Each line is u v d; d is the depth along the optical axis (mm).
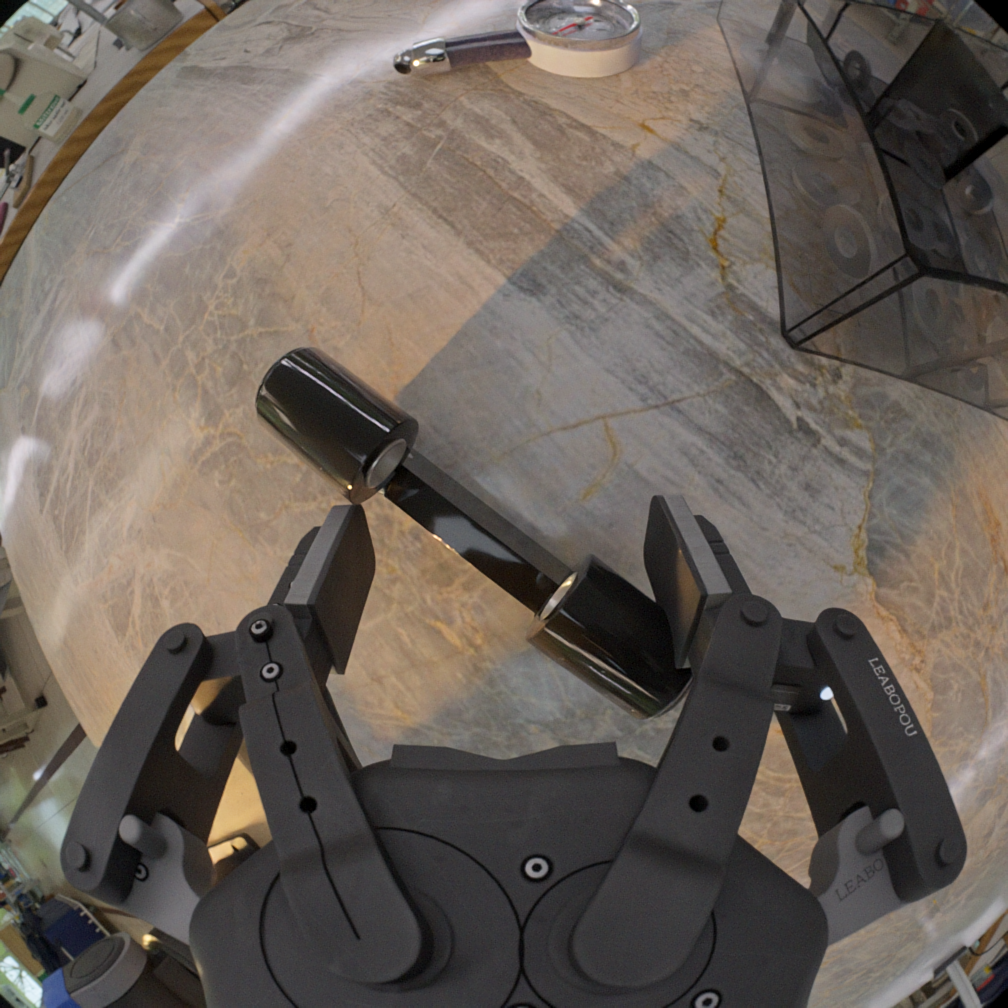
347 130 155
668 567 100
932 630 138
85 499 187
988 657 132
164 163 169
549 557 148
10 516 205
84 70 219
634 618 95
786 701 73
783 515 146
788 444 144
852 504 142
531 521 157
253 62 158
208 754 72
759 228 138
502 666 162
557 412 154
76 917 1298
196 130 165
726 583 82
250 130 161
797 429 143
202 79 164
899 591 140
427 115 150
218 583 176
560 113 144
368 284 159
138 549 182
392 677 168
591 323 150
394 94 151
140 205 173
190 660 68
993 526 129
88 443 184
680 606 91
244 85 160
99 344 180
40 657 1243
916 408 134
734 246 141
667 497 107
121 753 50
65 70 157
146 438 177
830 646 65
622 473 153
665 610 101
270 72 157
